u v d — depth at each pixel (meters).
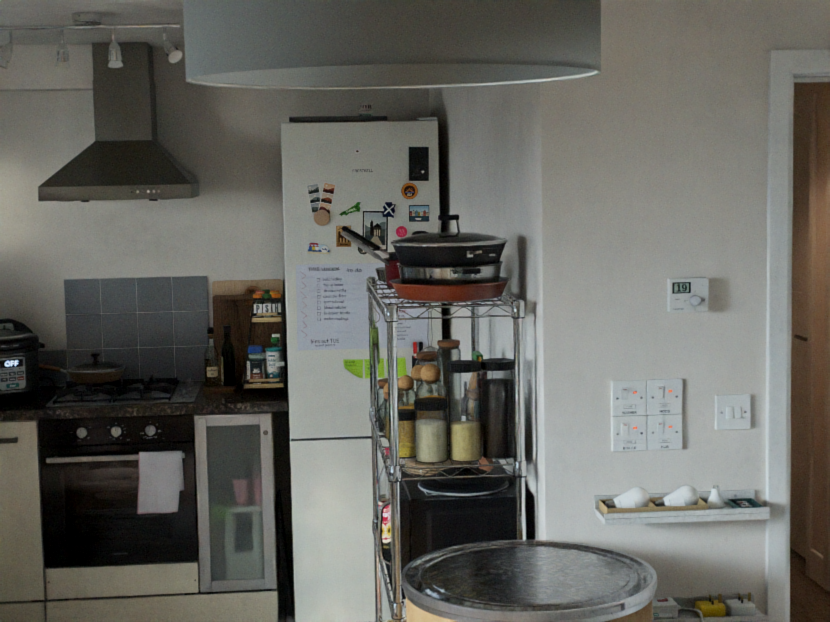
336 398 5.525
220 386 5.949
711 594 3.637
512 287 3.994
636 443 3.571
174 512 5.679
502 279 3.823
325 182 5.435
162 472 5.589
